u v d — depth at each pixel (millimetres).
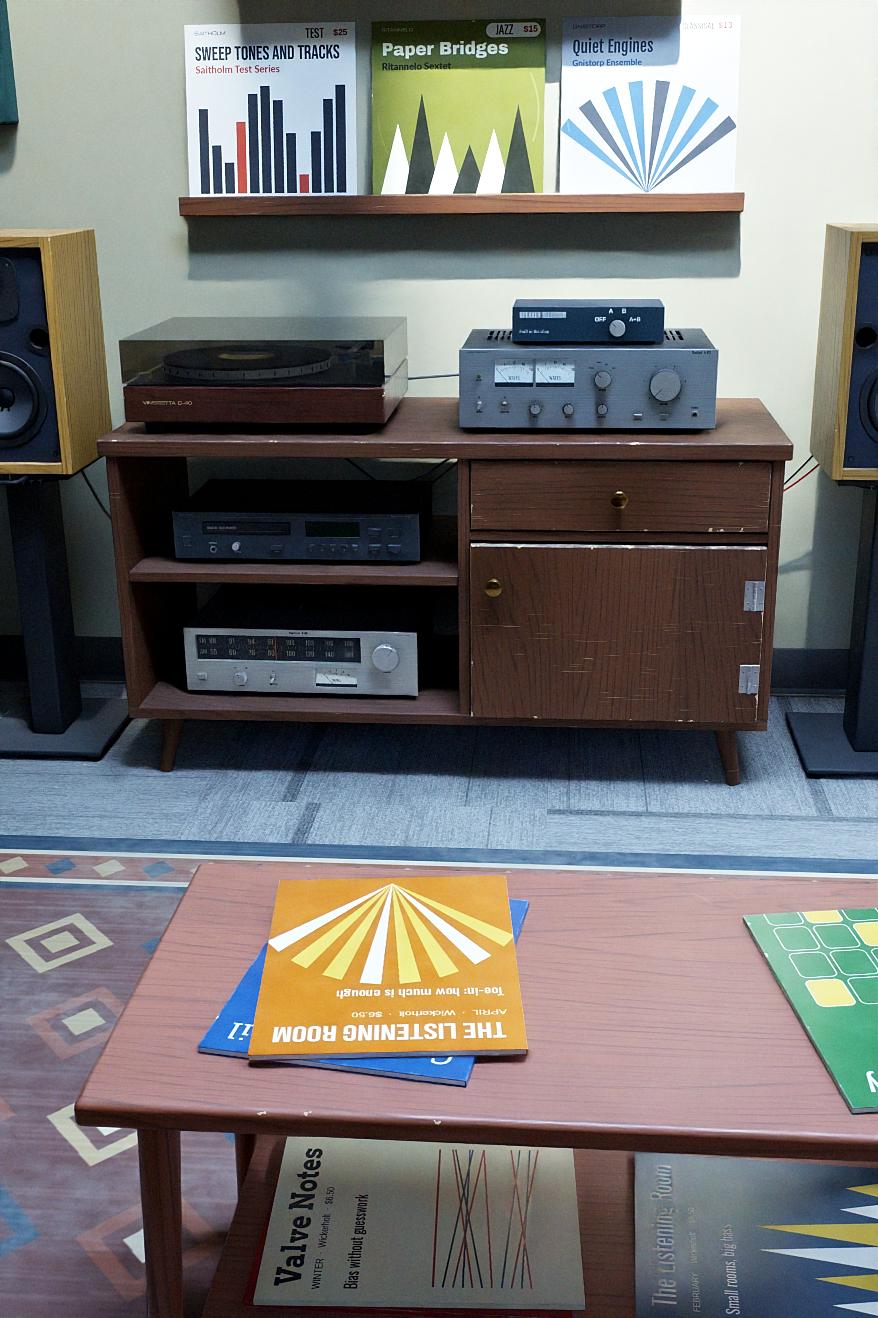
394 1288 1209
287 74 2643
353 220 2735
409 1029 1112
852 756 2621
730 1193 1323
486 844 2354
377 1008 1140
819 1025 1121
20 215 2784
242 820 2449
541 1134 1022
